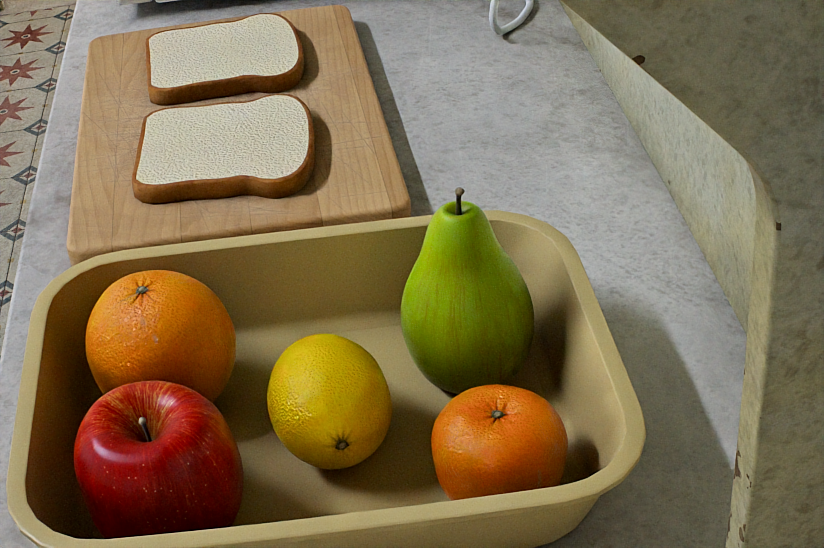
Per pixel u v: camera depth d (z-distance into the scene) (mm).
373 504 562
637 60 302
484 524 508
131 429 524
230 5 1009
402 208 728
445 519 487
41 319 597
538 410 540
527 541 527
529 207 752
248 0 1015
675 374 627
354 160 769
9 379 645
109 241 712
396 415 608
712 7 294
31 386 557
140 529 509
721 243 672
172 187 734
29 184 2410
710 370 628
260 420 609
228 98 842
